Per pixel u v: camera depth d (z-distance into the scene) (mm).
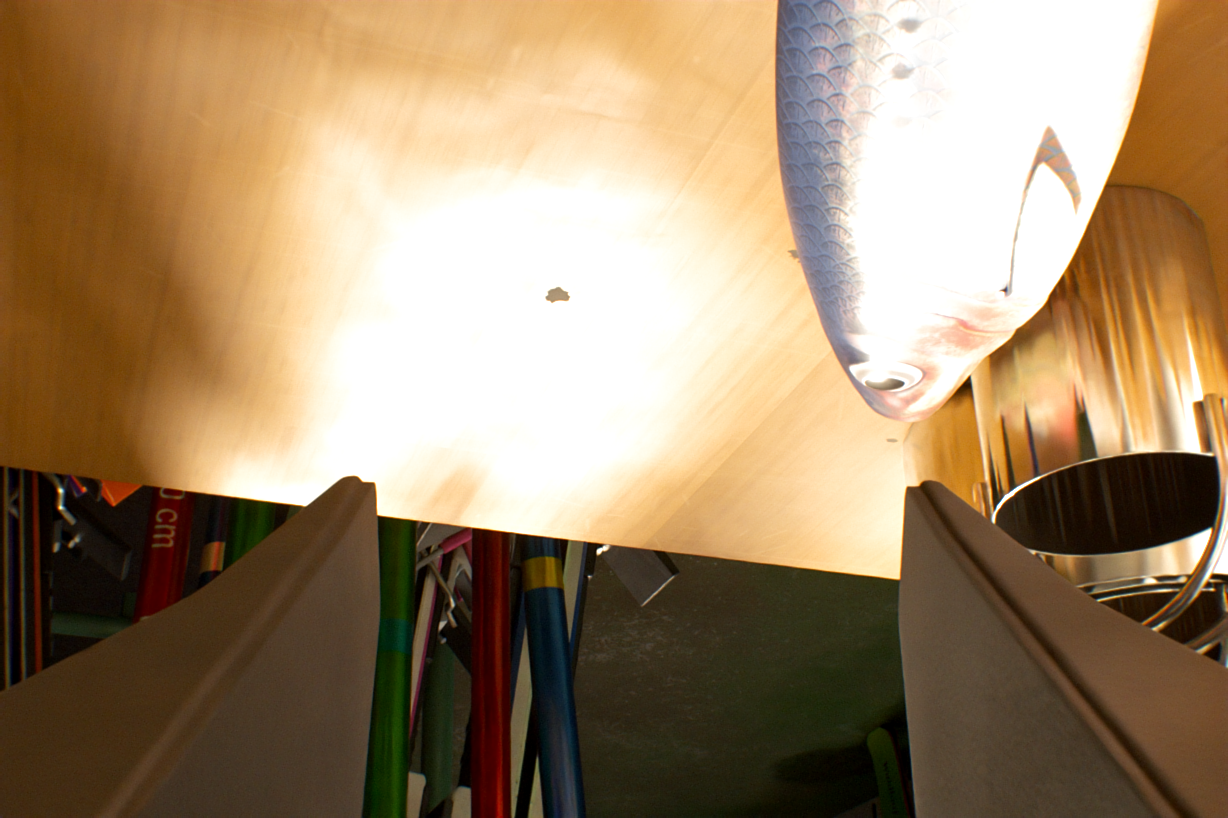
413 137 261
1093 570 307
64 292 302
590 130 260
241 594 98
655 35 240
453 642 1176
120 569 917
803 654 2879
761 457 372
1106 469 300
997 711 98
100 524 895
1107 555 293
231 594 98
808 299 309
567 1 232
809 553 426
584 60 244
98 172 267
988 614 100
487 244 290
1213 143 265
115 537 895
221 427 354
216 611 95
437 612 1144
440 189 274
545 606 582
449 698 1235
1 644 836
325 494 120
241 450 364
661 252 293
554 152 265
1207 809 71
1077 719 83
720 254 294
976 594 103
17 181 269
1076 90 201
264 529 523
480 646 617
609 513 400
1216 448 252
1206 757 76
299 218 281
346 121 257
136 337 317
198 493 2200
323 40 239
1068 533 295
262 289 302
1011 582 101
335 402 344
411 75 247
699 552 424
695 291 306
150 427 353
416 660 1114
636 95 252
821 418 355
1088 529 295
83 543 921
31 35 236
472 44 241
